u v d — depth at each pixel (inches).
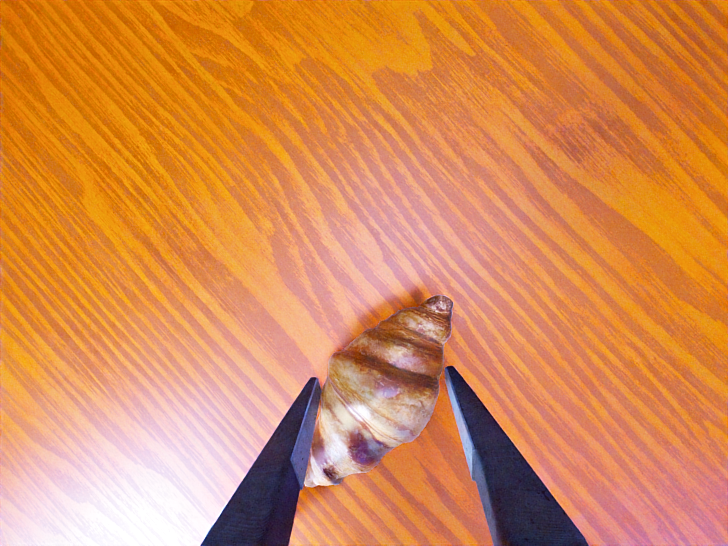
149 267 11.17
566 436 9.98
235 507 4.17
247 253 10.81
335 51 10.34
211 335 11.02
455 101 10.02
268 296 10.78
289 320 10.73
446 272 10.19
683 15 9.33
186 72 10.84
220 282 10.93
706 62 9.31
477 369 10.18
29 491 11.88
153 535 11.44
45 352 11.65
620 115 9.57
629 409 9.78
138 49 10.98
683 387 9.61
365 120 10.30
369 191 10.36
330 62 10.36
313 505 10.83
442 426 10.34
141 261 11.19
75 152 11.32
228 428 11.05
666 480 9.73
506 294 10.03
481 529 10.31
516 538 3.41
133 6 10.96
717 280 9.44
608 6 9.52
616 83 9.56
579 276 9.81
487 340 10.13
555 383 9.97
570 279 9.84
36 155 11.47
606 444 9.87
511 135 9.89
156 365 11.25
